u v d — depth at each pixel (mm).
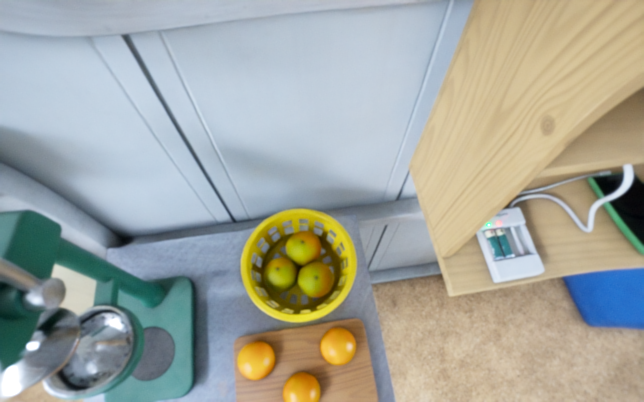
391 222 933
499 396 1401
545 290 1597
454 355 1478
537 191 615
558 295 1585
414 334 1520
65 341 402
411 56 490
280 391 641
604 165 330
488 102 368
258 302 644
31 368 389
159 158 613
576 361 1461
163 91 480
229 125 563
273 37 430
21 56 409
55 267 757
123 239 880
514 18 306
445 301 1583
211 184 726
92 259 497
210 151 617
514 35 309
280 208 864
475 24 368
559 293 1589
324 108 560
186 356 659
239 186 739
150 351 661
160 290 704
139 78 453
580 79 248
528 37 292
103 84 451
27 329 371
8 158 556
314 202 862
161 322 688
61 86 445
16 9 323
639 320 1312
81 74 432
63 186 642
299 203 855
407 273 1598
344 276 705
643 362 1475
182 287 719
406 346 1498
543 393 1407
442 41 473
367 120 604
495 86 351
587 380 1433
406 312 1563
